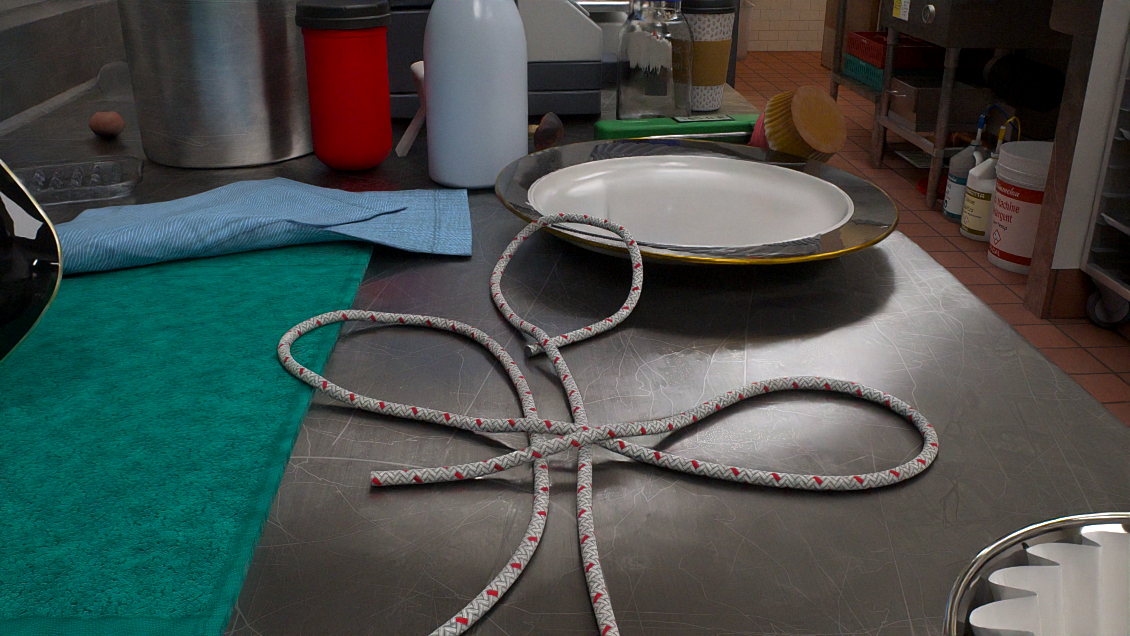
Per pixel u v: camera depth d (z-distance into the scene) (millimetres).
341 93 741
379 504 357
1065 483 370
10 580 308
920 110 3886
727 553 332
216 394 425
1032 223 3030
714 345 484
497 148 720
